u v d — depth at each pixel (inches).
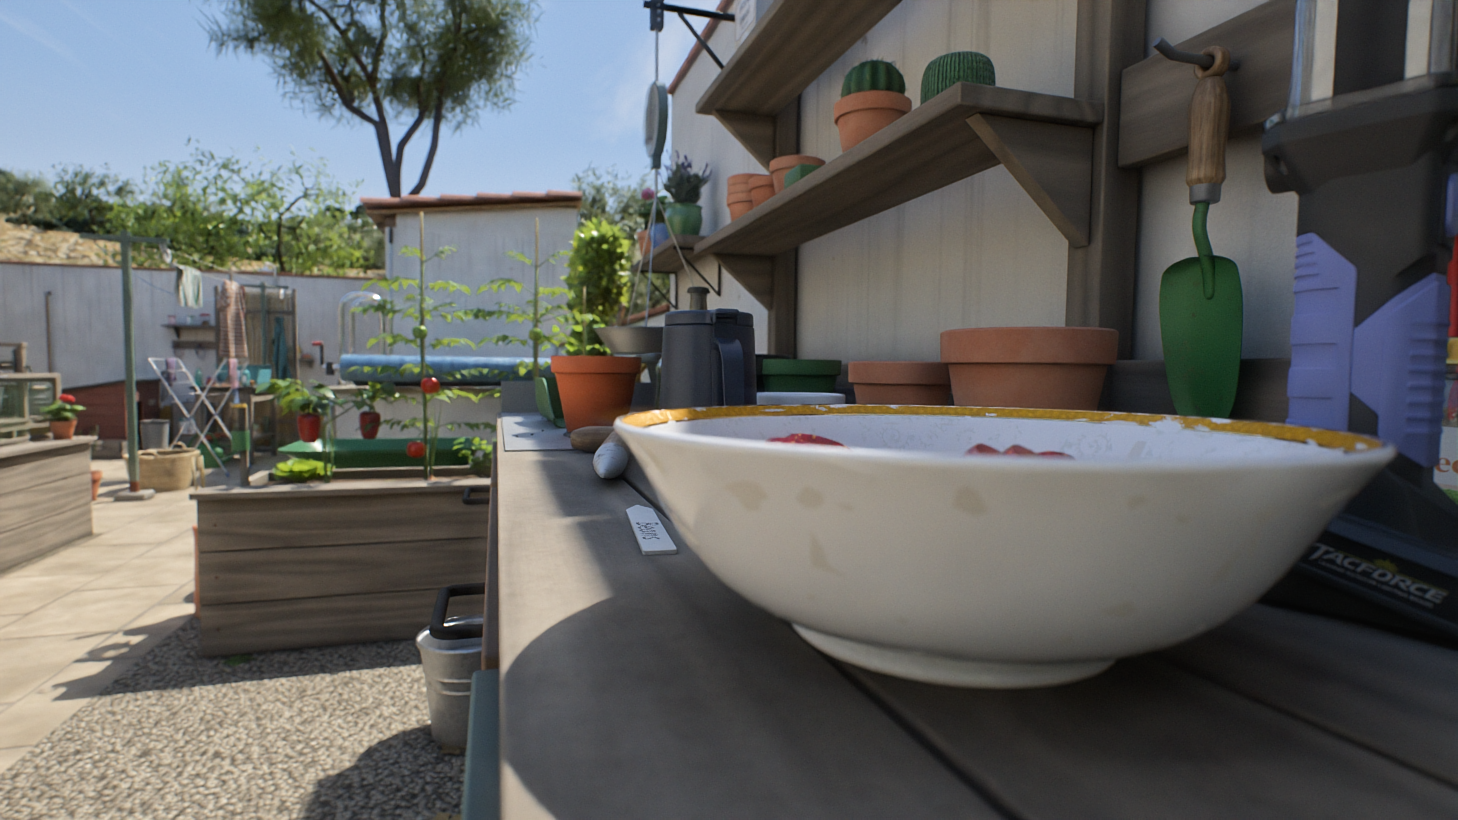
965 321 39.31
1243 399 23.38
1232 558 6.37
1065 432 12.97
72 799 64.05
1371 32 10.15
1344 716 7.53
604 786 6.12
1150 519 5.89
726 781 6.21
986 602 6.46
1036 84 34.04
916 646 7.25
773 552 7.20
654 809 5.81
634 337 62.65
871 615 7.04
